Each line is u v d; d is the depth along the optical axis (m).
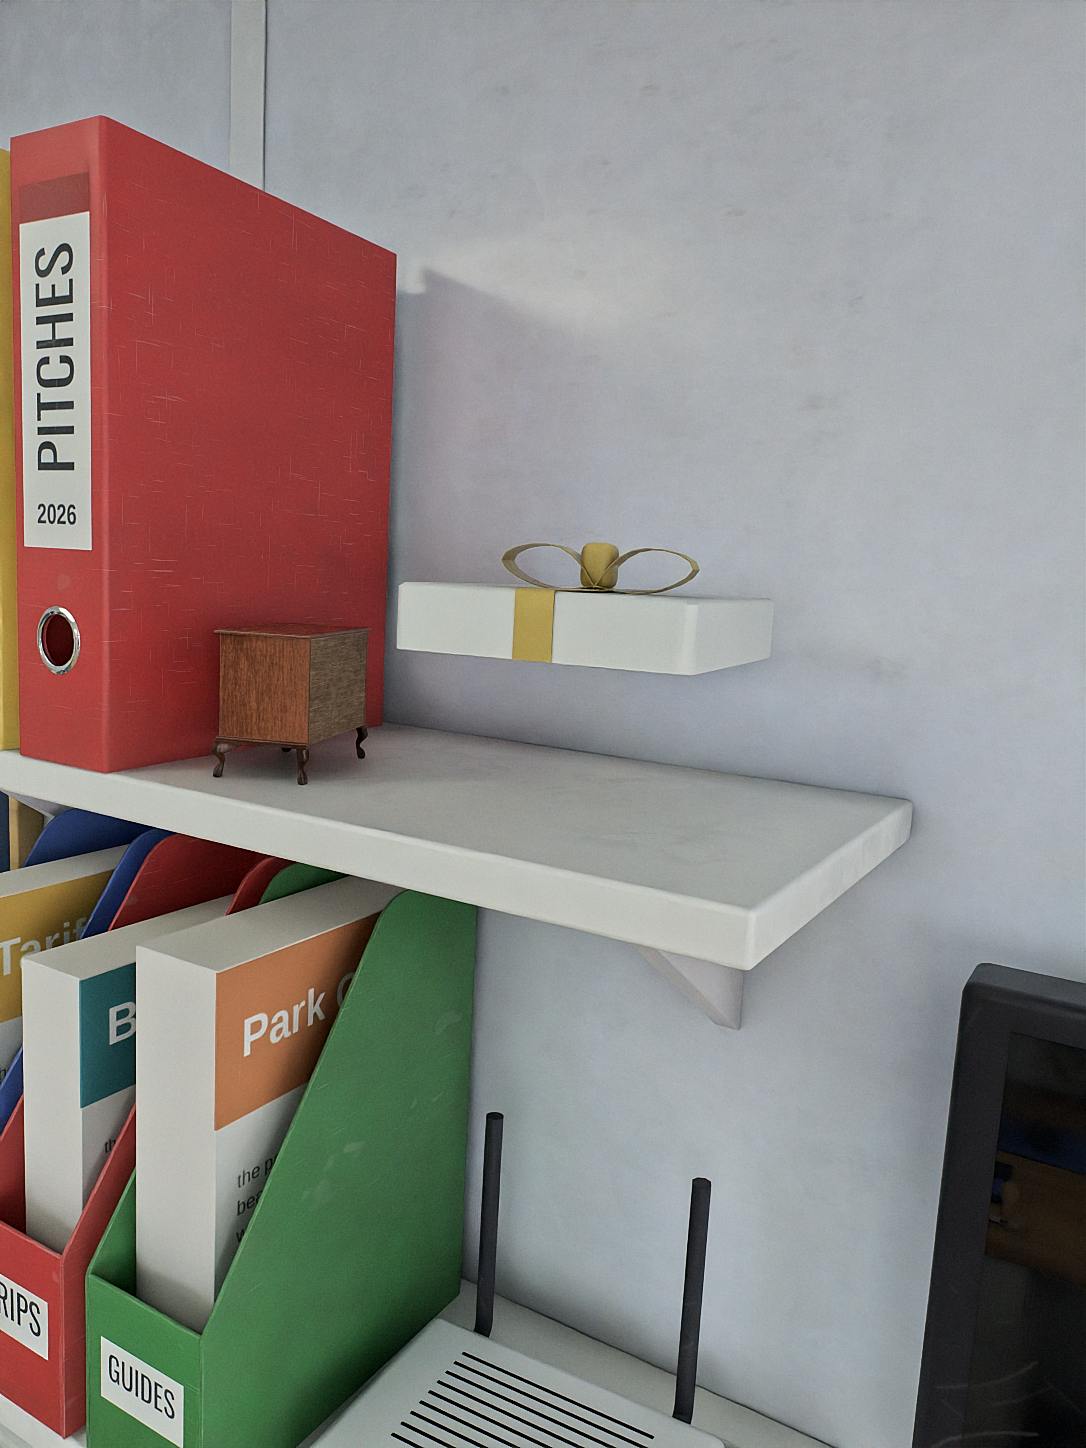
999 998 0.470
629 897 0.387
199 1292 0.568
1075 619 0.521
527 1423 0.585
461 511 0.696
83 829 0.793
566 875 0.400
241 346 0.576
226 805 0.488
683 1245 0.663
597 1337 0.703
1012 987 0.473
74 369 0.512
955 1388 0.495
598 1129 0.687
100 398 0.505
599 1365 0.678
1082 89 0.499
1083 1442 0.468
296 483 0.625
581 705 0.665
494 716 0.698
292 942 0.584
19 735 0.562
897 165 0.543
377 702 0.719
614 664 0.442
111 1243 0.586
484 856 0.419
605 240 0.627
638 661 0.438
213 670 0.584
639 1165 0.674
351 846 0.452
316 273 0.621
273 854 0.477
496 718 0.698
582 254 0.636
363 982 0.606
